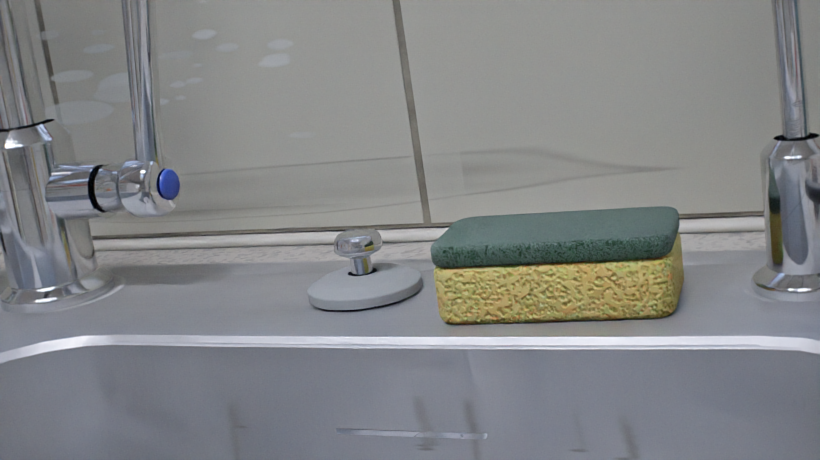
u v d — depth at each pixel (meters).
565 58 0.508
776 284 0.400
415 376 0.417
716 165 0.497
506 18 0.512
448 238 0.426
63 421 0.473
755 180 0.493
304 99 0.560
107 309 0.505
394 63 0.538
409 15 0.529
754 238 0.485
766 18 0.471
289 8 0.549
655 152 0.505
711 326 0.385
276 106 0.567
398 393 0.421
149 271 0.556
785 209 0.394
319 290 0.466
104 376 0.470
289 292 0.493
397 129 0.547
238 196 0.589
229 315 0.472
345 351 0.426
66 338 0.471
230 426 0.452
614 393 0.391
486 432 0.412
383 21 0.534
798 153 0.388
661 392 0.384
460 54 0.525
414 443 0.423
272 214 0.585
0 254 0.655
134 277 0.552
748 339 0.372
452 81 0.530
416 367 0.416
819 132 0.477
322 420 0.436
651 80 0.497
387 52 0.538
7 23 0.498
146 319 0.482
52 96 0.615
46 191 0.508
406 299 0.461
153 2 0.477
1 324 0.503
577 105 0.512
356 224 0.569
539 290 0.408
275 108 0.567
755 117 0.485
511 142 0.528
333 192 0.569
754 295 0.408
